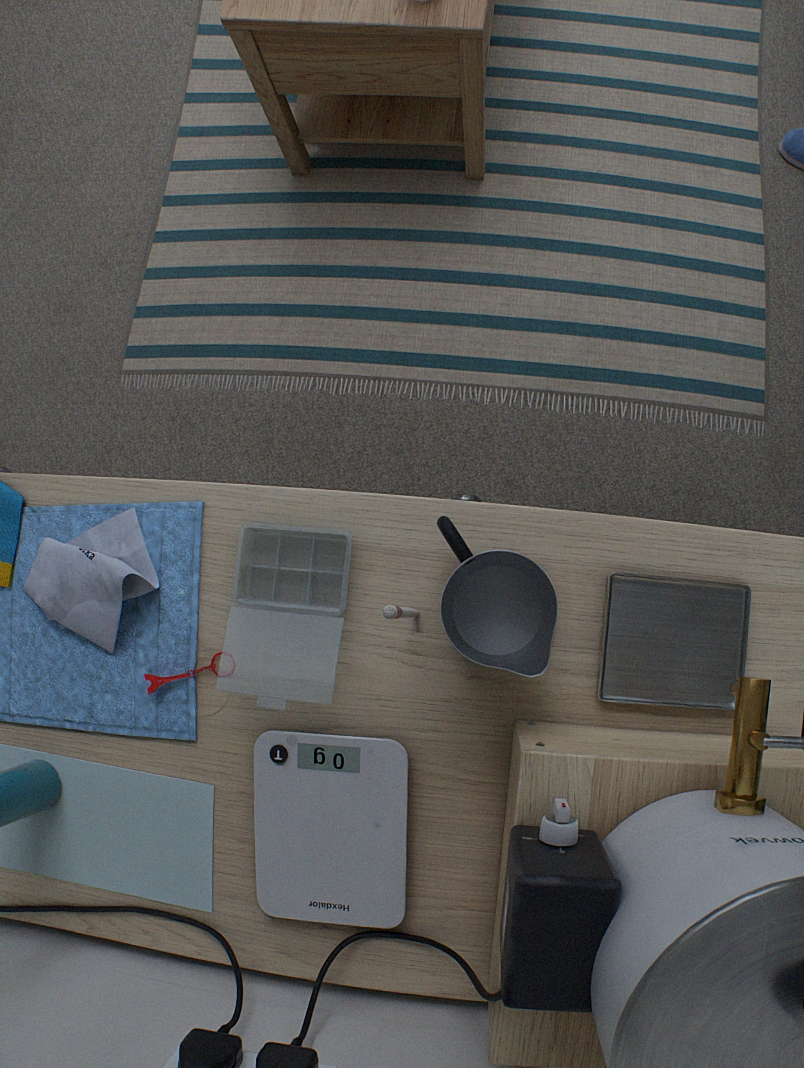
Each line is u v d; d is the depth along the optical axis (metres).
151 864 0.577
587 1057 0.441
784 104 1.417
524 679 0.586
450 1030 0.547
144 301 1.392
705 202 1.402
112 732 0.579
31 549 0.586
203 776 0.582
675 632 0.586
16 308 1.395
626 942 0.310
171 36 1.423
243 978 0.585
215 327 1.389
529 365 1.385
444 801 0.582
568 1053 0.441
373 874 0.562
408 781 0.583
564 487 1.378
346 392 1.385
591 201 1.401
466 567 0.517
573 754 0.451
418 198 1.401
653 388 1.384
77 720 0.580
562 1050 0.441
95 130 1.413
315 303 1.391
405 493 1.377
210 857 0.578
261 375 1.387
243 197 1.402
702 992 0.262
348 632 0.588
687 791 0.449
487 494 1.377
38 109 1.416
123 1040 0.461
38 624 0.583
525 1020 0.442
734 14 1.425
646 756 0.457
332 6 0.957
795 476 1.380
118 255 1.399
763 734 0.369
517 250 1.396
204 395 1.385
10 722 0.583
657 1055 0.262
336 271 1.394
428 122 1.290
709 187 1.404
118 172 1.408
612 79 1.416
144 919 0.576
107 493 0.592
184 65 1.420
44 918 0.576
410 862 0.580
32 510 0.587
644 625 0.586
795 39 1.425
